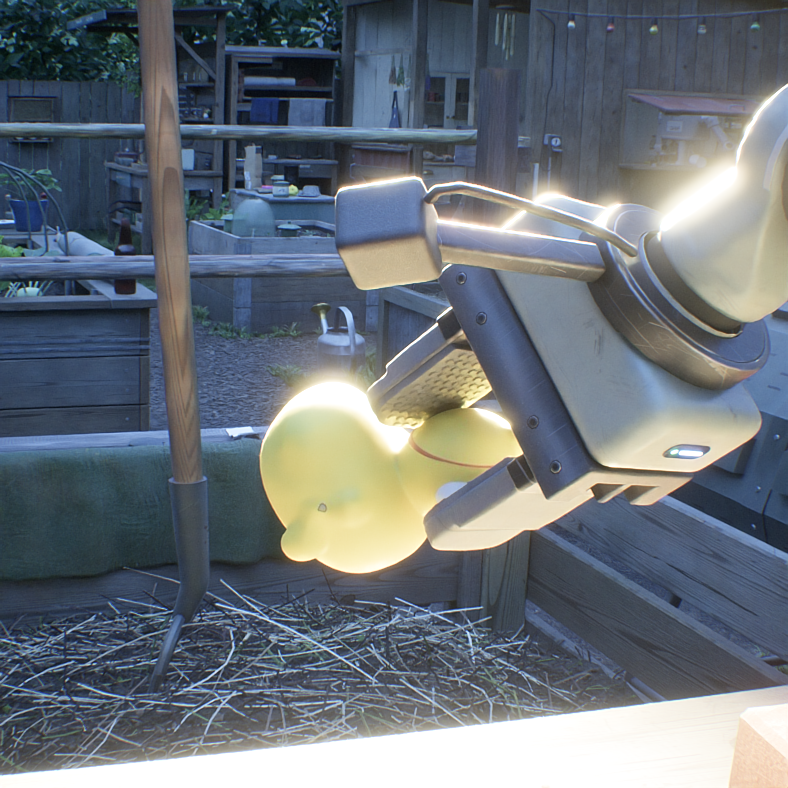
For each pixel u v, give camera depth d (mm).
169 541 1946
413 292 5651
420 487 512
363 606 2071
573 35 9702
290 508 513
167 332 1512
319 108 13053
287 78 12978
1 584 1892
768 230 410
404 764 888
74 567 1902
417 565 2083
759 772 797
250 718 1429
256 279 8108
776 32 10198
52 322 3995
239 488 1951
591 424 436
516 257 412
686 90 10072
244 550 1969
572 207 458
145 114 1465
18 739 1392
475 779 870
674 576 1743
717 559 1652
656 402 422
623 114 9953
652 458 440
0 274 2105
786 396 2209
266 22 13778
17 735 1415
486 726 948
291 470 511
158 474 1914
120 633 1792
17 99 12507
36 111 12598
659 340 423
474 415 514
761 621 1574
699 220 423
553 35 9657
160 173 1472
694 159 10087
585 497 489
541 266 417
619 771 885
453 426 509
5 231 5986
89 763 1350
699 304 430
